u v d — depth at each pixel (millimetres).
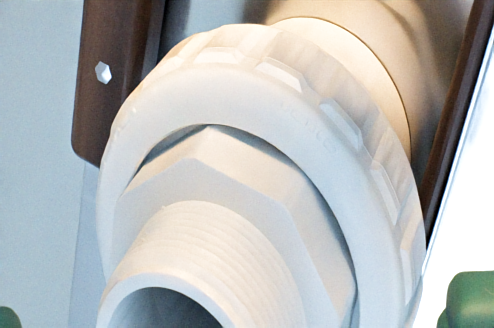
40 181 360
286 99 238
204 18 314
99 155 319
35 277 375
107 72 308
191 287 219
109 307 230
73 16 333
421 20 286
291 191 235
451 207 300
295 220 231
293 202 233
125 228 251
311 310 236
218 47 250
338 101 243
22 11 341
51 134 352
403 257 243
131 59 305
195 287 218
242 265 226
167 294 264
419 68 291
